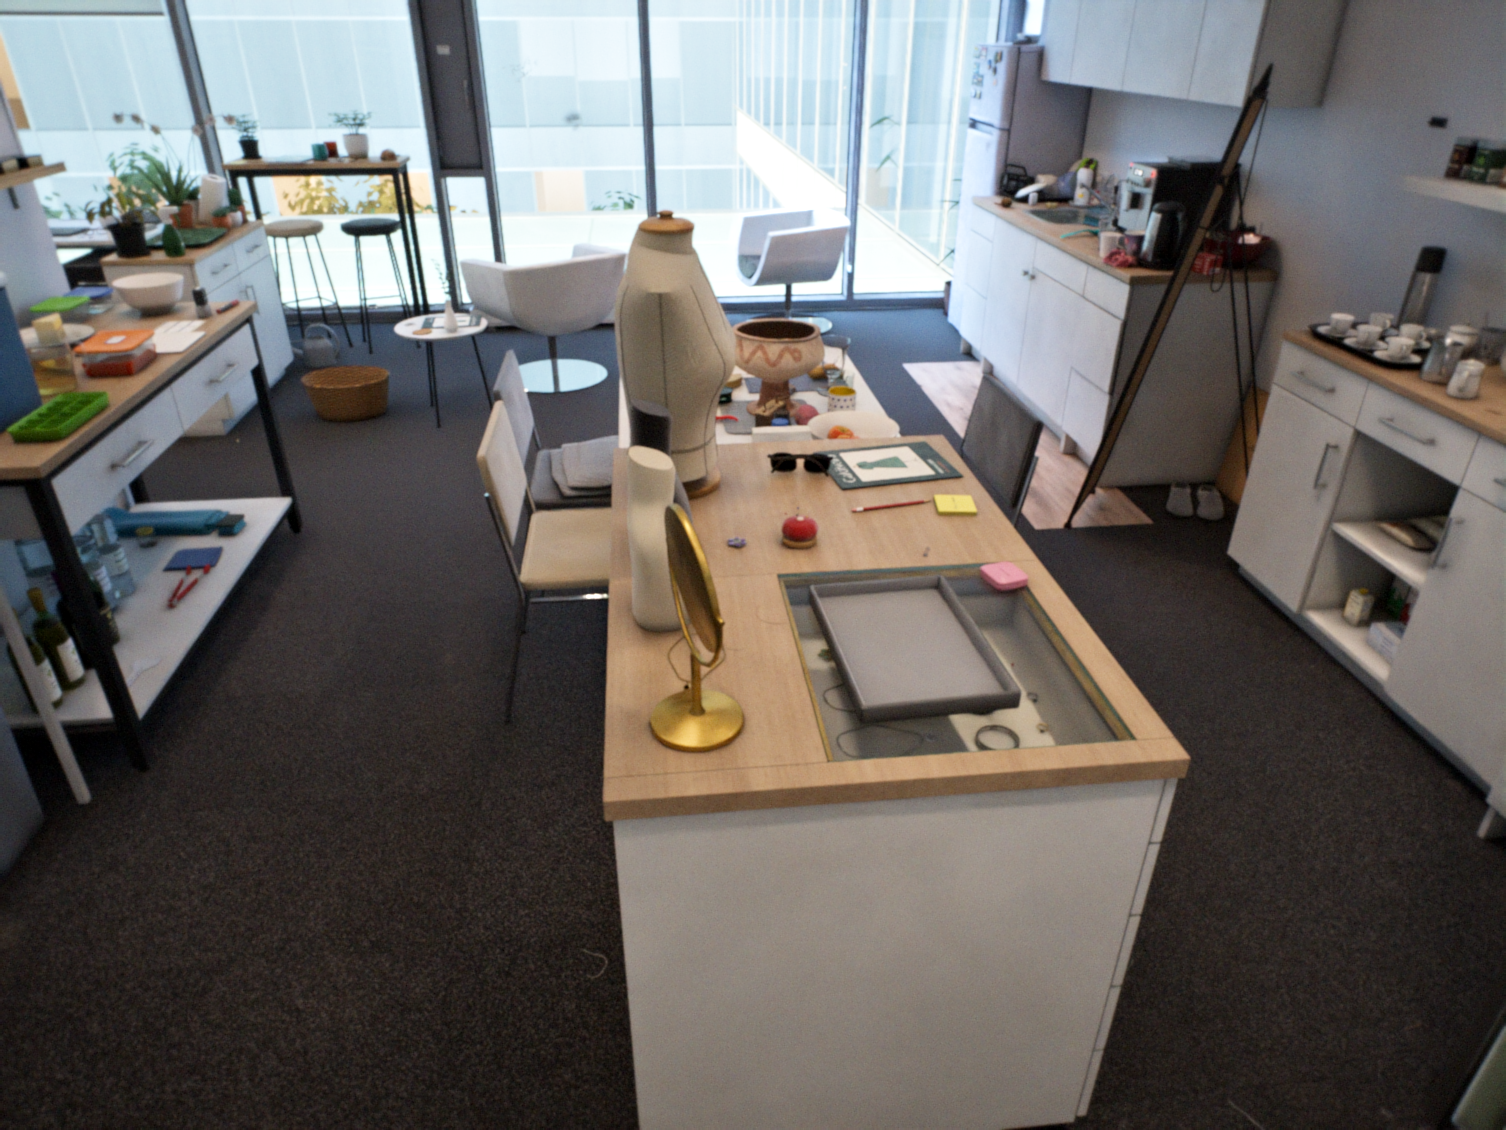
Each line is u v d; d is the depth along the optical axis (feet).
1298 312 12.452
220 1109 6.006
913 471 7.122
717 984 4.804
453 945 7.075
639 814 4.182
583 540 9.401
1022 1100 5.555
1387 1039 6.435
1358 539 9.694
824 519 6.469
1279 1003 6.670
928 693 4.758
